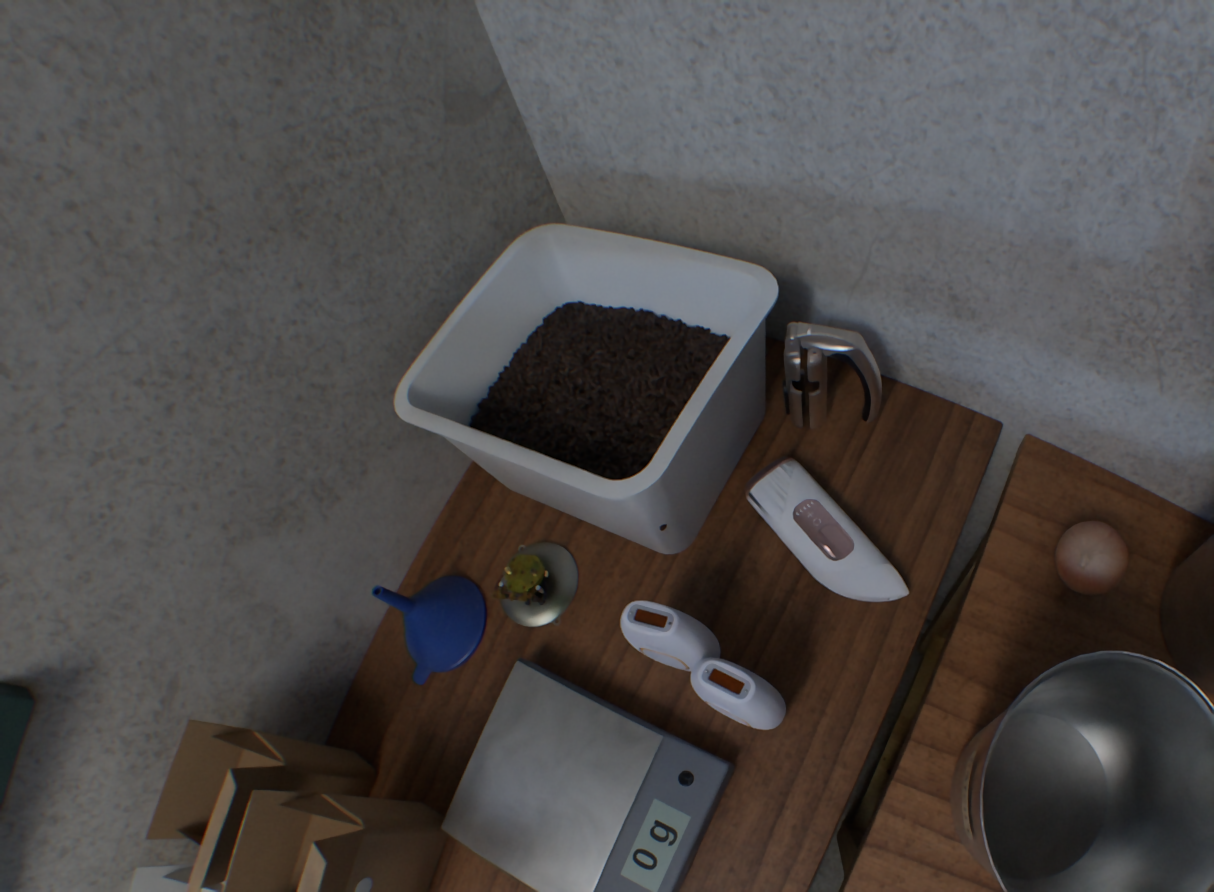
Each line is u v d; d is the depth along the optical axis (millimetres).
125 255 207
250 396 350
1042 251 428
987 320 531
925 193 421
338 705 584
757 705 459
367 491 522
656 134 444
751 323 473
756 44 332
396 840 459
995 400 639
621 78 388
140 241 212
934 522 634
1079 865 538
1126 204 351
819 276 566
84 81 134
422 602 546
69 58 121
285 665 489
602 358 567
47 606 236
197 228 244
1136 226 364
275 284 325
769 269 582
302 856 409
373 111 315
